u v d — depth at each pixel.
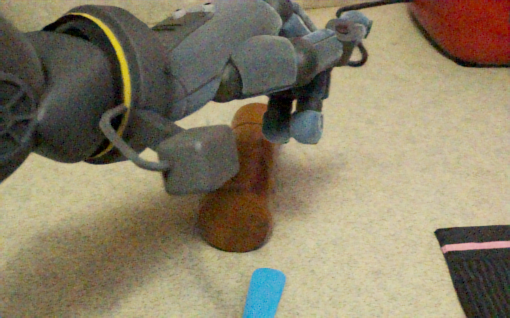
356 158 0.573
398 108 0.640
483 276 0.458
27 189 0.531
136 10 0.762
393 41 0.755
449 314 0.437
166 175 0.222
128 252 0.476
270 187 0.477
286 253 0.479
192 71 0.296
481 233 0.494
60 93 0.236
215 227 0.466
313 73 0.331
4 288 0.447
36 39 0.271
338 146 0.587
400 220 0.510
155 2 0.763
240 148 0.497
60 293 0.444
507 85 0.680
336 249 0.483
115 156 0.284
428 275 0.464
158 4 0.765
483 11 0.668
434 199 0.531
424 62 0.716
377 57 0.723
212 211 0.459
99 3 0.746
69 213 0.509
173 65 0.295
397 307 0.440
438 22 0.714
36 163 0.558
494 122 0.623
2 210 0.510
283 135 0.377
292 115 0.370
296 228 0.500
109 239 0.487
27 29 0.741
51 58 0.254
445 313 0.437
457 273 0.460
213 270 0.464
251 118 0.537
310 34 0.339
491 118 0.629
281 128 0.375
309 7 0.818
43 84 0.239
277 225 0.503
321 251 0.481
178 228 0.498
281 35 0.347
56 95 0.235
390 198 0.531
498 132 0.610
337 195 0.533
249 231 0.464
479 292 0.447
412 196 0.533
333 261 0.473
